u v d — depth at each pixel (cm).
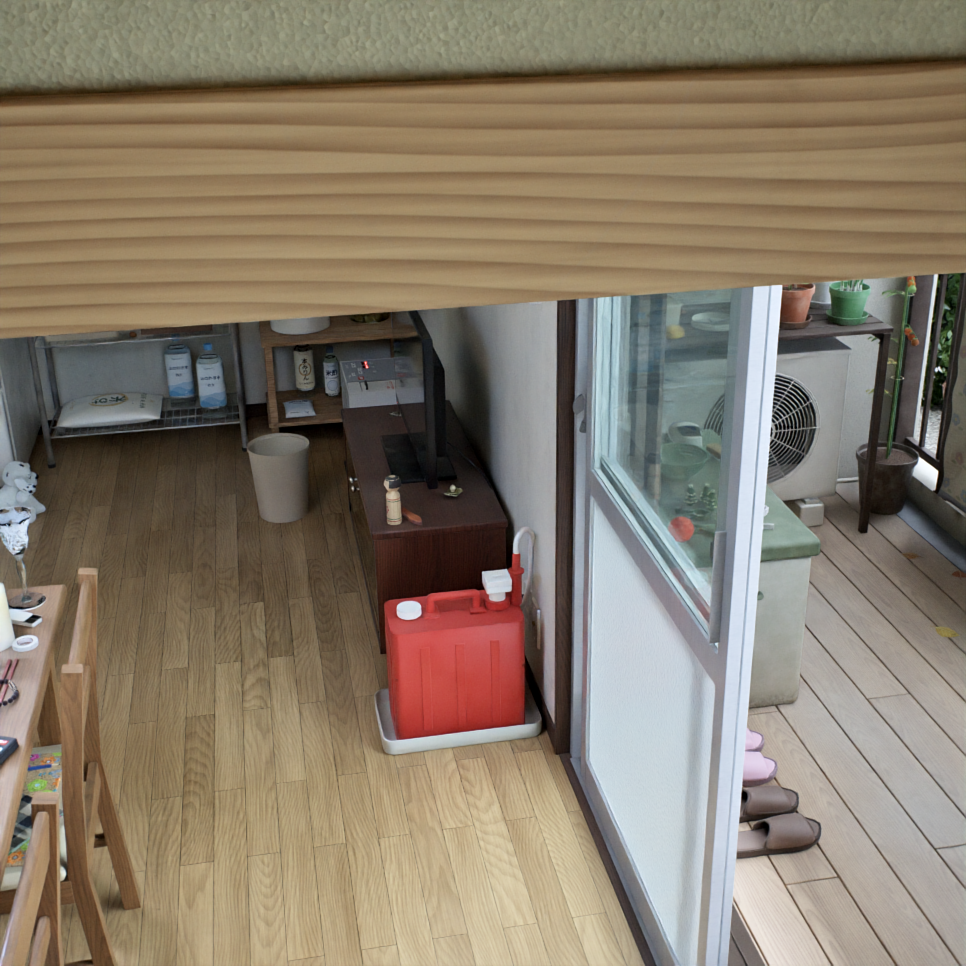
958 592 402.3
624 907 276.4
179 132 25.5
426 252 27.4
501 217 27.4
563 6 26.7
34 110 24.8
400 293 27.7
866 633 380.3
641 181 27.7
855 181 28.7
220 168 25.9
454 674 325.7
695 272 28.8
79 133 25.1
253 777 320.8
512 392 343.7
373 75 26.5
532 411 320.3
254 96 25.5
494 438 377.6
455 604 331.5
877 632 380.7
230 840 299.0
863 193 28.8
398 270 27.5
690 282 28.9
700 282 28.9
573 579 305.7
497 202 27.3
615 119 27.1
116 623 392.5
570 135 27.0
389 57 26.4
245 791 315.7
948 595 400.9
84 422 507.0
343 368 479.4
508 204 27.4
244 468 502.2
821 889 281.0
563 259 28.1
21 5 24.8
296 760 327.1
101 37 25.3
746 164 28.0
